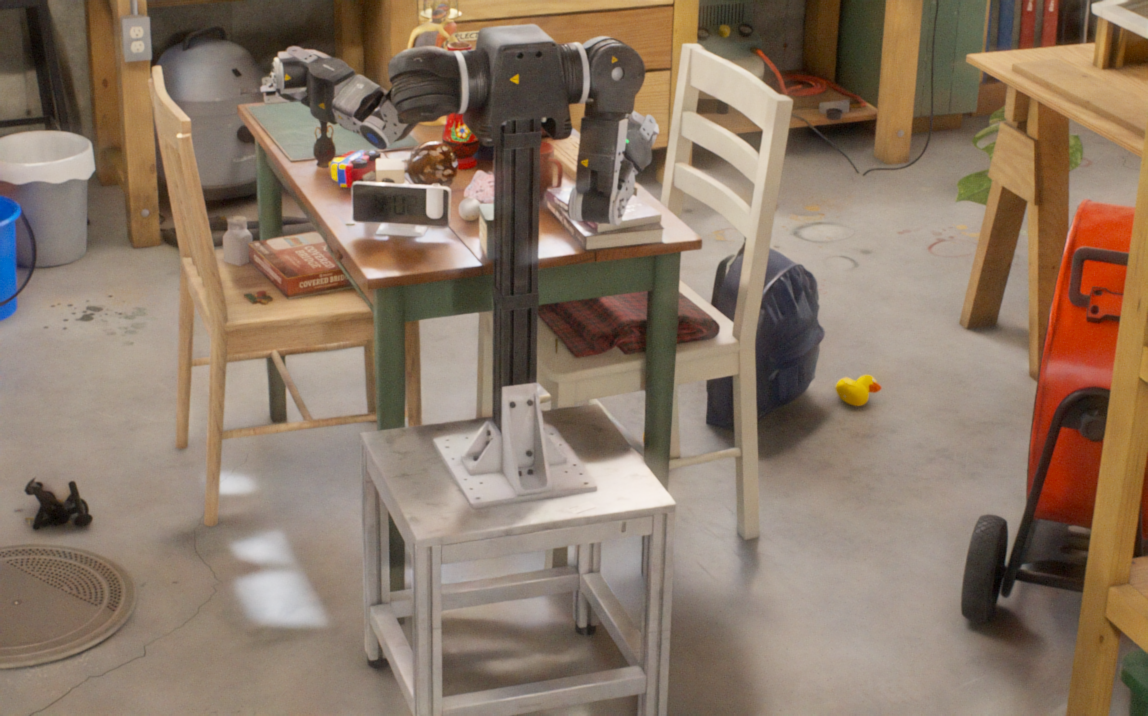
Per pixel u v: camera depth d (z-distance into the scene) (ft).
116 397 16.454
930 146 22.379
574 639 13.454
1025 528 13.355
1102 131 15.514
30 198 18.448
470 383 16.836
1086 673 11.322
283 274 14.442
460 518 11.638
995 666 13.283
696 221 20.206
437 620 11.655
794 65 23.422
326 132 14.048
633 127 11.990
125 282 18.530
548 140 14.520
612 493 11.941
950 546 14.649
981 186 18.571
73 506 14.862
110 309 17.991
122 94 18.673
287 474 15.373
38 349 17.224
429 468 12.161
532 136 11.309
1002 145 17.057
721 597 13.962
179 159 13.746
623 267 13.145
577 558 13.332
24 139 19.006
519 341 11.779
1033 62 16.768
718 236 19.865
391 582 13.406
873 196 20.950
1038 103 16.579
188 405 15.586
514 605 13.809
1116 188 21.341
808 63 23.159
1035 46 24.462
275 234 15.520
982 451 15.973
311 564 14.220
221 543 14.445
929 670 13.224
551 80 11.114
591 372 13.578
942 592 14.086
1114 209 13.701
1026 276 19.154
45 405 16.298
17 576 13.924
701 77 14.380
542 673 13.091
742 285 13.928
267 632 13.439
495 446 11.995
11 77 20.385
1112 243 13.312
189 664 13.083
